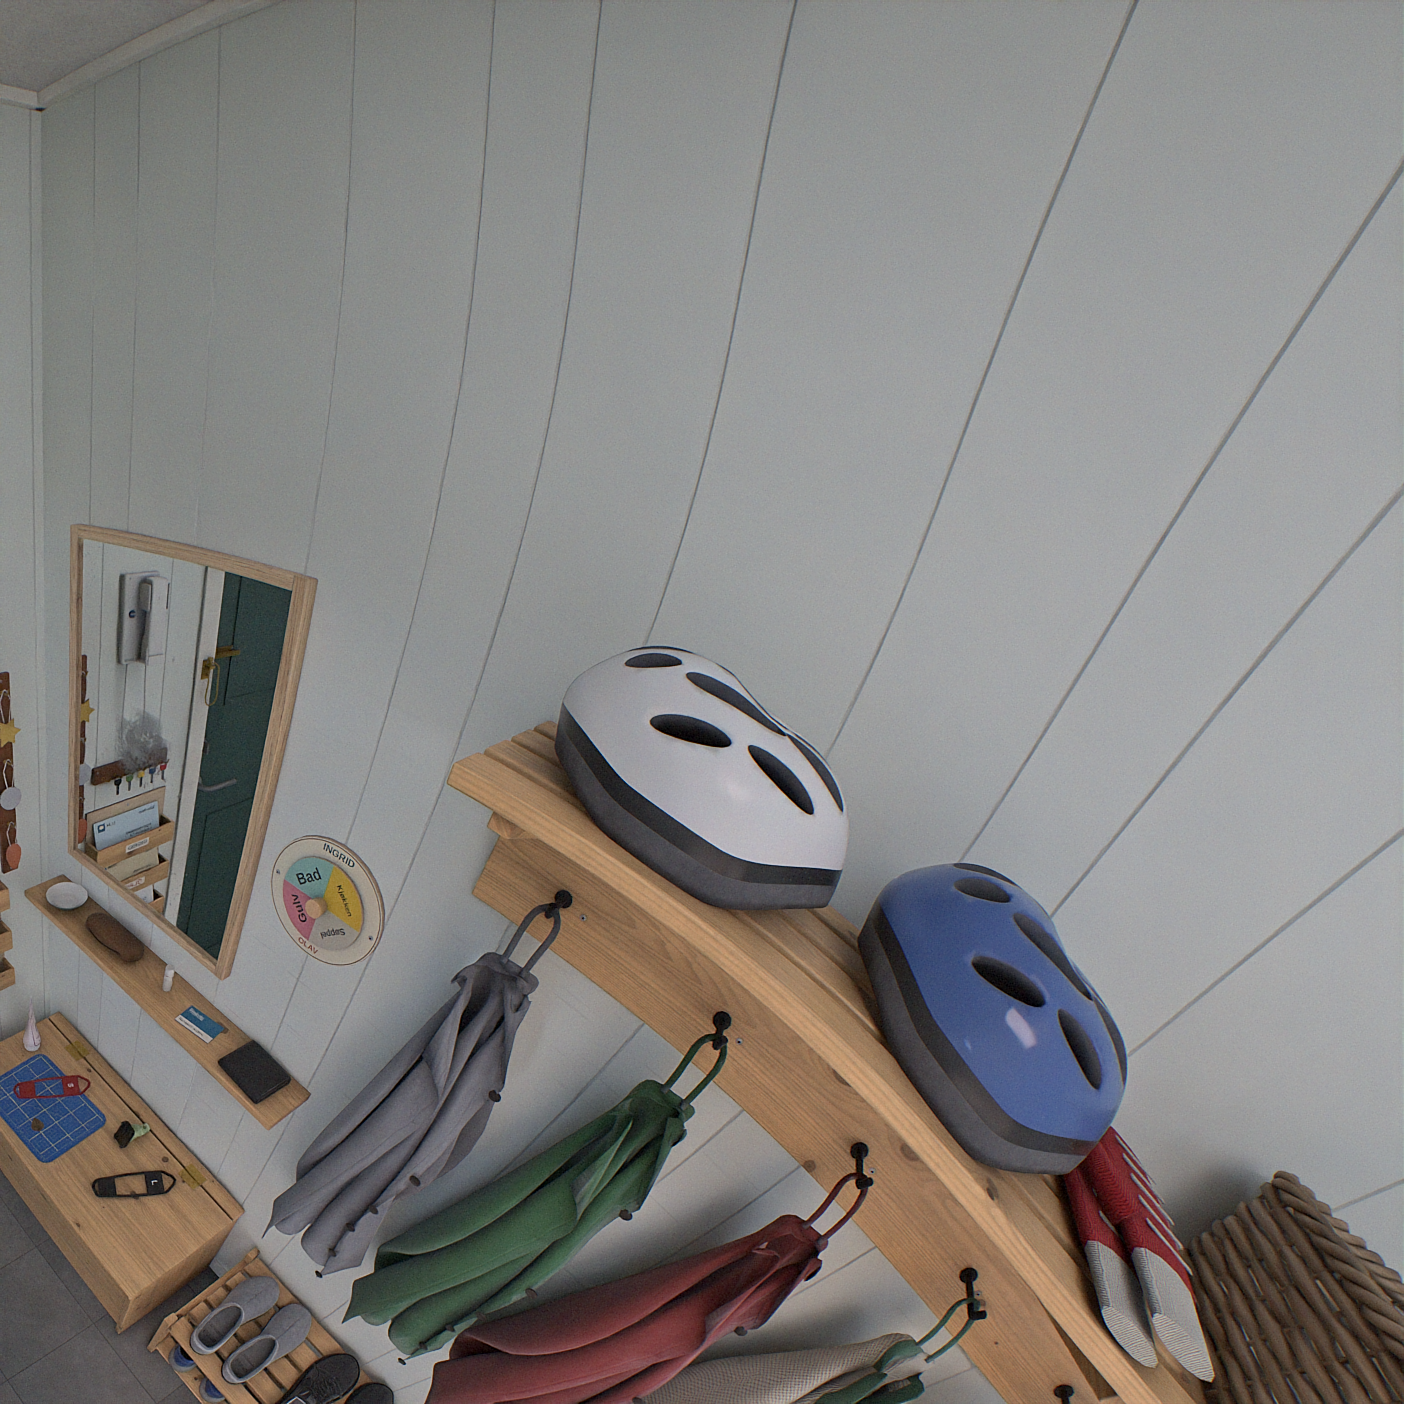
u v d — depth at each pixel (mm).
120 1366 1630
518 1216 634
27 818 1488
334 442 550
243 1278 1497
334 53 196
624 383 281
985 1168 139
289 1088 1135
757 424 210
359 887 839
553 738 479
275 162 344
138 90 347
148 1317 1730
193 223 469
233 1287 1482
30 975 1871
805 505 214
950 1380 209
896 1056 205
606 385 296
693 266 162
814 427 171
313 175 332
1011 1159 121
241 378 584
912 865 248
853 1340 337
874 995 228
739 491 257
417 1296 793
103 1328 1709
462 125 196
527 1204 624
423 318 381
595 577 413
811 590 247
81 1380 1603
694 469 279
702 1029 475
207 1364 1349
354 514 586
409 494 521
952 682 167
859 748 264
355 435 526
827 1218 376
